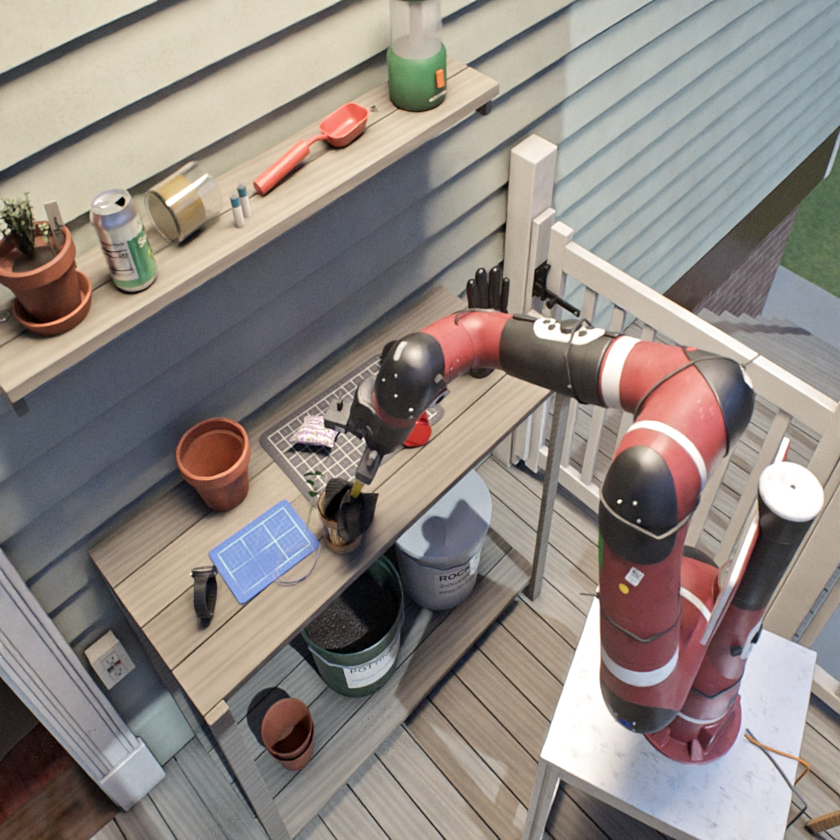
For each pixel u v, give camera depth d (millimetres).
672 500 840
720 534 2475
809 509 976
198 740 2099
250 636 1383
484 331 1161
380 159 1323
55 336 1081
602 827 1970
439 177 1748
